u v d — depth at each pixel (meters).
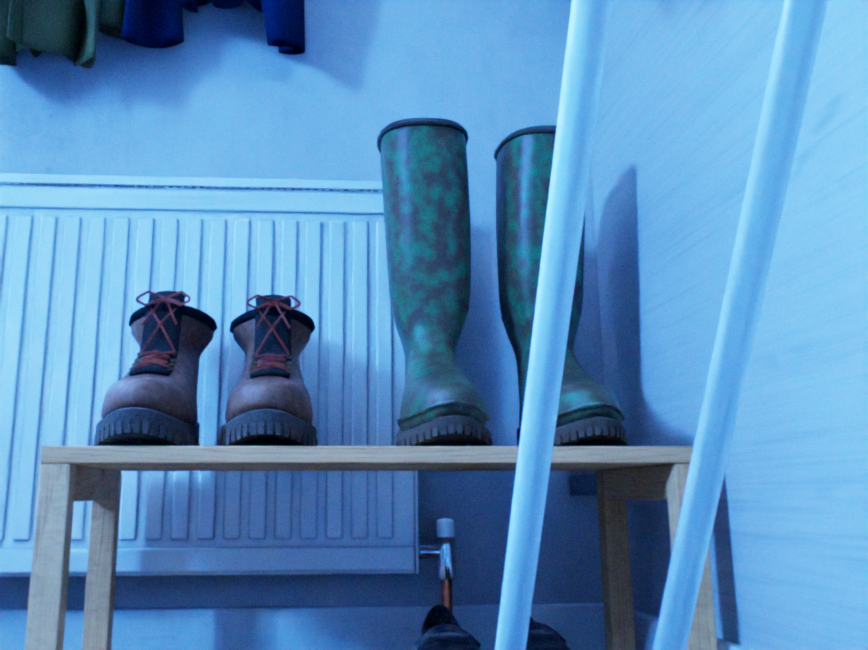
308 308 1.363
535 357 0.518
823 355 0.843
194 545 1.278
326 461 0.993
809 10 0.450
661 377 1.228
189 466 1.078
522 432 0.541
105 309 1.347
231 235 1.386
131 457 0.981
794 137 0.475
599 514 1.275
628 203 1.366
